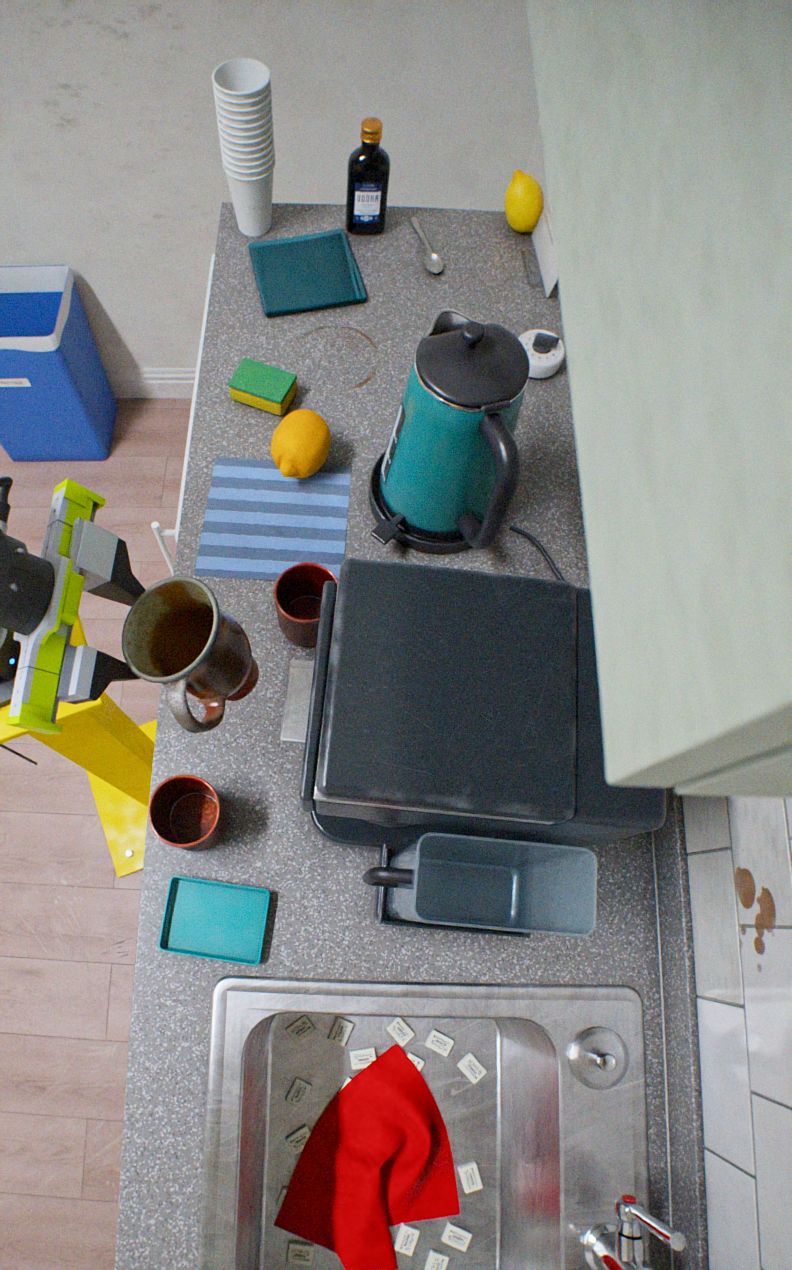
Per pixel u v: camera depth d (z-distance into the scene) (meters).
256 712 0.723
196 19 1.026
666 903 0.657
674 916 0.640
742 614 0.101
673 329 0.122
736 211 0.101
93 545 0.426
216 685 0.482
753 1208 0.497
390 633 0.405
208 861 0.685
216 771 0.708
